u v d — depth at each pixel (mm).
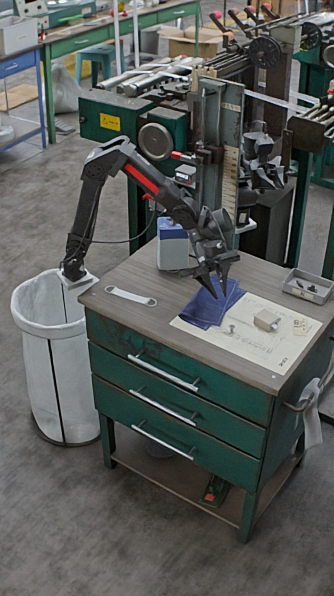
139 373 1777
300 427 1936
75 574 1894
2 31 3623
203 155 1714
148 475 2118
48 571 1898
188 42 5764
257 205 2789
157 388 1764
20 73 5888
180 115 2281
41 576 1881
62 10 4272
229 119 1663
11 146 4110
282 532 2021
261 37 2051
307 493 2148
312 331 1633
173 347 1613
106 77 4951
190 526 2051
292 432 1860
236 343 1598
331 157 4172
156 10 4757
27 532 2017
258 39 2062
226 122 1674
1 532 2010
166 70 2576
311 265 3255
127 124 2389
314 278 1785
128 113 2356
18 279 3154
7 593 1821
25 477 2205
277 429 1671
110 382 1905
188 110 2286
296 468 2240
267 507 2107
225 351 1576
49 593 1831
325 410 2412
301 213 2967
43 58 4043
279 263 3115
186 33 6039
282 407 1619
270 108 2390
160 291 1767
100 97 2446
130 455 2188
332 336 1789
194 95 2233
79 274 1768
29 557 1937
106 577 1888
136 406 1877
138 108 2341
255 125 2523
